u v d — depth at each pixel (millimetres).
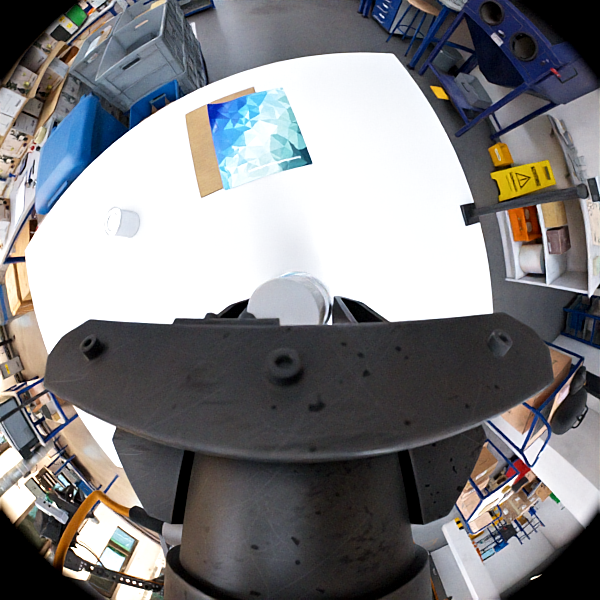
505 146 1034
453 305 485
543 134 601
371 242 461
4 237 429
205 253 463
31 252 443
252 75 382
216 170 429
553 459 494
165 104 650
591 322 938
